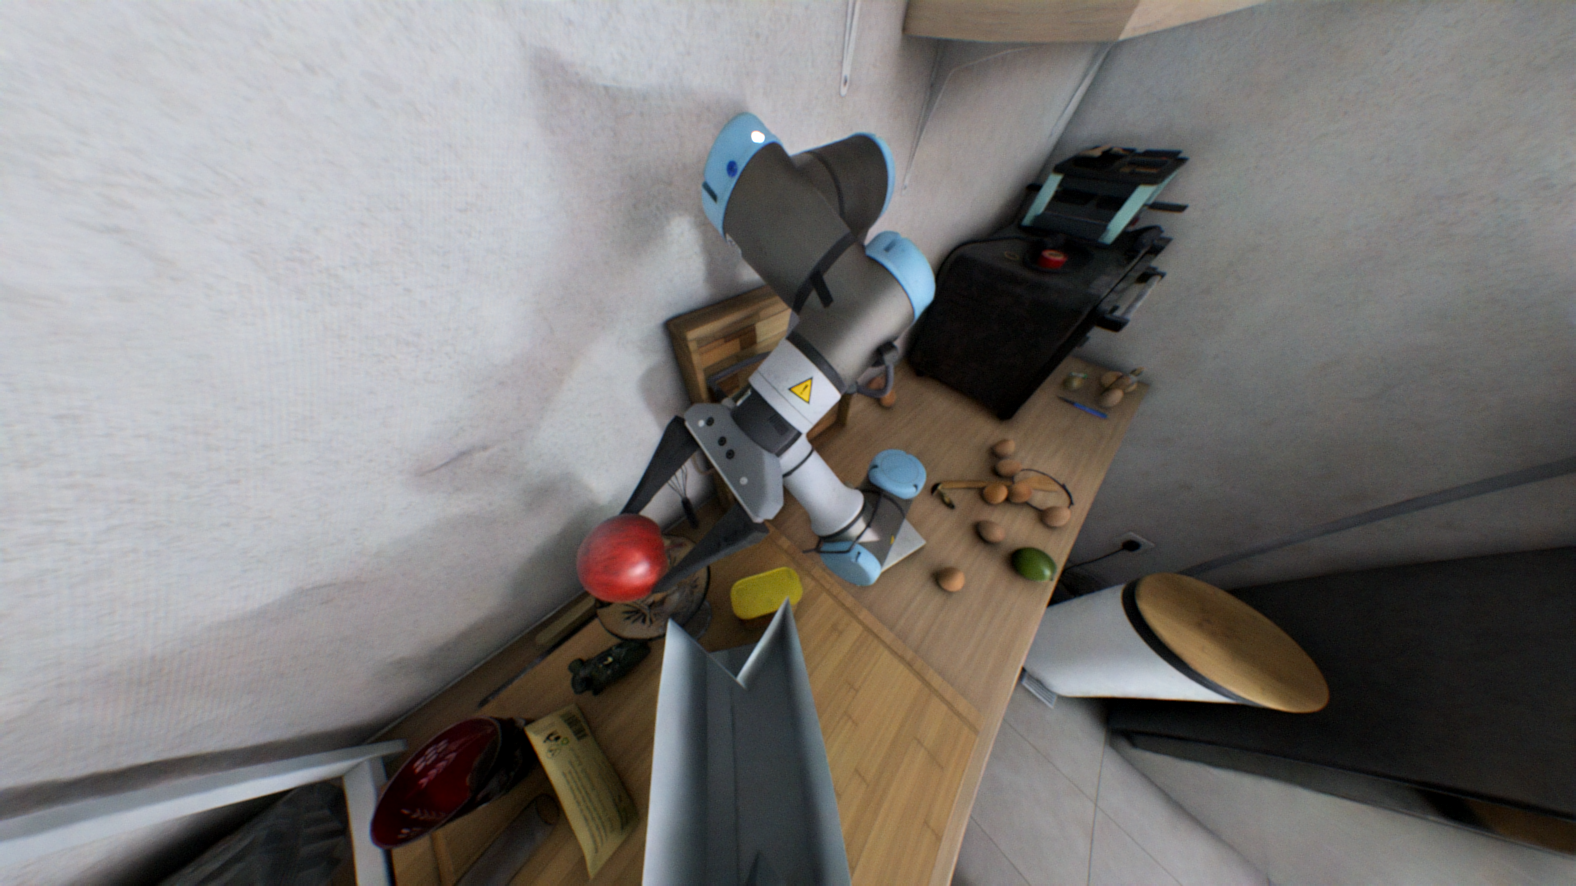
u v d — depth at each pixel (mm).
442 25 211
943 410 945
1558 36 694
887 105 452
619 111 268
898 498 489
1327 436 970
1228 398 1016
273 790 369
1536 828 715
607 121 266
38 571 243
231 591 290
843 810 401
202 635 298
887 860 384
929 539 686
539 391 335
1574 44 693
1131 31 343
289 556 294
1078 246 823
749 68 316
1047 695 1298
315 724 402
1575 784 722
